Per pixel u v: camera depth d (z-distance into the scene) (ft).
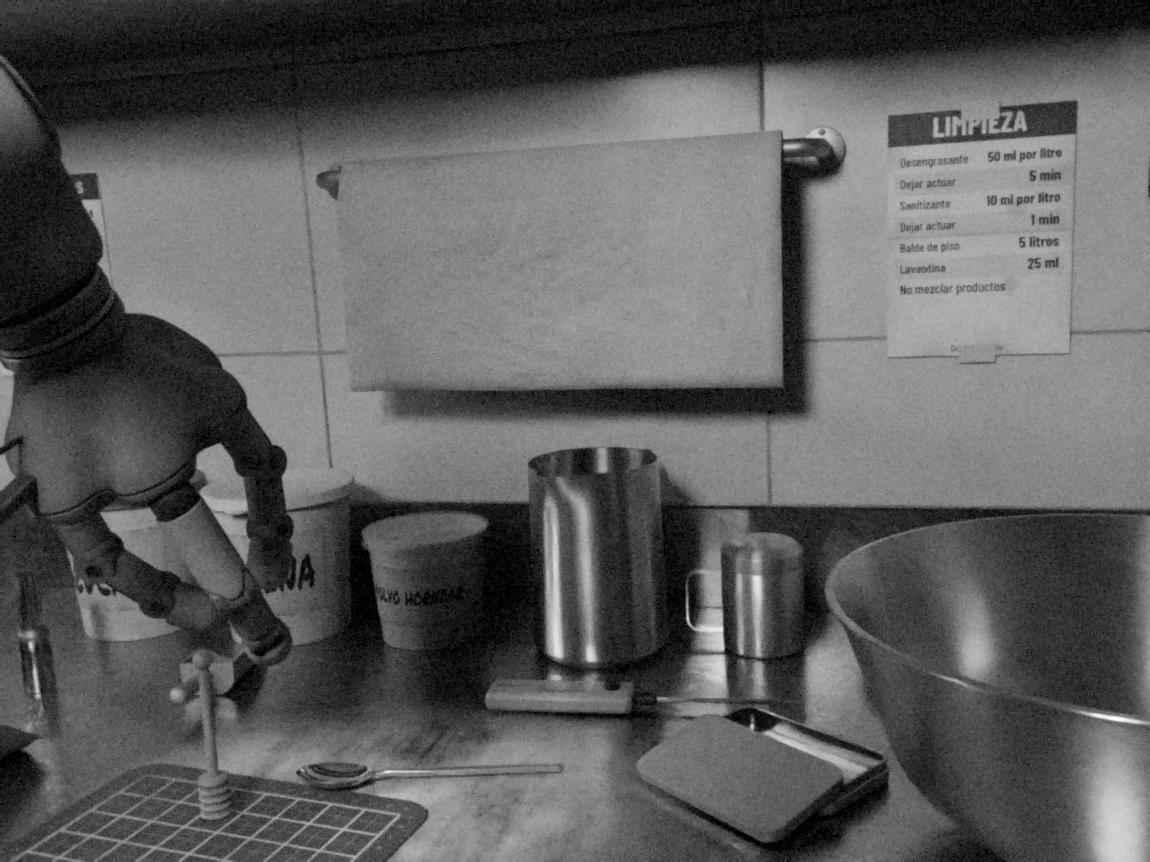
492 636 3.443
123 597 3.543
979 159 3.215
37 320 1.669
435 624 3.336
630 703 2.831
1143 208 3.146
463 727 2.823
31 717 3.038
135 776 2.645
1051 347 3.258
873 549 2.457
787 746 2.453
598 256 3.252
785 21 3.285
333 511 3.456
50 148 1.573
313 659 3.336
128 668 3.349
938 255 3.287
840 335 3.407
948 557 2.572
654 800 2.418
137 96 3.835
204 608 2.154
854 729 2.702
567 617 3.127
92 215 3.947
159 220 3.900
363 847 2.280
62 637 3.653
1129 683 2.522
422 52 3.570
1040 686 2.546
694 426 3.568
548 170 3.270
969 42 3.177
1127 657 2.541
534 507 3.165
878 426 3.428
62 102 3.908
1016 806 1.798
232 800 2.451
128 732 2.907
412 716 2.903
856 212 3.332
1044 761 1.711
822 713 2.796
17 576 3.161
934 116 3.223
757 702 2.814
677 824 2.318
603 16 3.409
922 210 3.276
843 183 3.326
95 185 3.923
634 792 2.457
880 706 2.060
